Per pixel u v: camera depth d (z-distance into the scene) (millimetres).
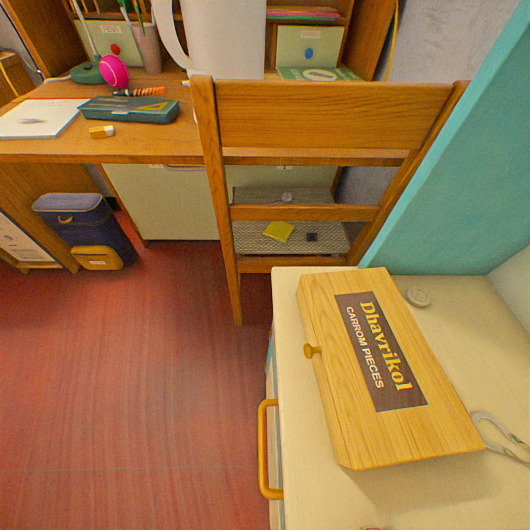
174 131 464
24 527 623
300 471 212
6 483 675
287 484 207
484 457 221
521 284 306
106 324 980
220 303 1053
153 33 641
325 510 197
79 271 1147
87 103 489
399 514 196
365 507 198
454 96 307
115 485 677
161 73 715
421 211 251
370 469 214
